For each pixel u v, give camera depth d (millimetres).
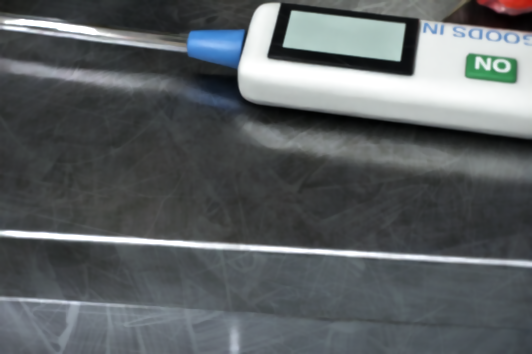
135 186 382
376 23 401
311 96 393
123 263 376
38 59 424
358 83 387
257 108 407
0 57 425
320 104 396
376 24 400
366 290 378
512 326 388
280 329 408
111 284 386
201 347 422
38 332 422
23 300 407
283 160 390
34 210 376
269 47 393
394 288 375
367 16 404
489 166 388
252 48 397
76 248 371
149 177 385
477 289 372
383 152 392
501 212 375
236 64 407
